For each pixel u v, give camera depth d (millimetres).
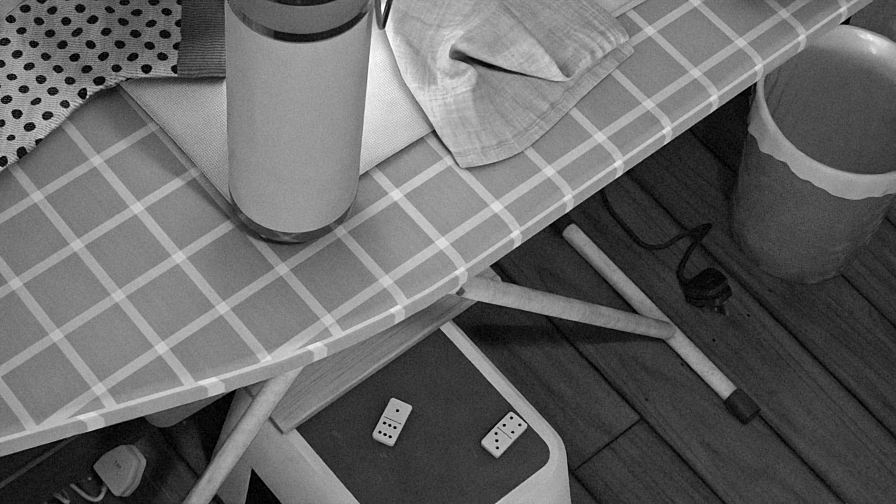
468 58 1144
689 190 2200
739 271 2143
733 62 1172
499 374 1788
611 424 2015
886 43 2020
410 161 1104
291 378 1579
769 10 1200
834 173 1911
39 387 997
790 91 2095
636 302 2080
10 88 1097
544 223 1105
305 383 1743
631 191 2192
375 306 1047
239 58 920
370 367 1759
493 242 1080
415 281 1058
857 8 1229
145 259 1049
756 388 2058
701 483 1985
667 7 1193
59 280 1036
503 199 1096
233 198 1050
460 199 1093
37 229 1053
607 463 1988
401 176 1098
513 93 1136
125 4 1141
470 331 2063
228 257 1055
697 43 1178
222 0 1147
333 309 1042
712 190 2204
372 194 1089
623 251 2143
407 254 1068
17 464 1788
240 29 898
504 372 2038
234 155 1007
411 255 1068
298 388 1739
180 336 1023
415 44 1141
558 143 1122
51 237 1051
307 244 1065
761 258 2126
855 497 1993
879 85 2063
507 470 1727
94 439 1868
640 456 1996
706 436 2018
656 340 2080
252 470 1943
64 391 997
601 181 1121
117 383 1003
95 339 1017
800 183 1961
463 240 1077
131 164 1084
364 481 1706
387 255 1066
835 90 2103
